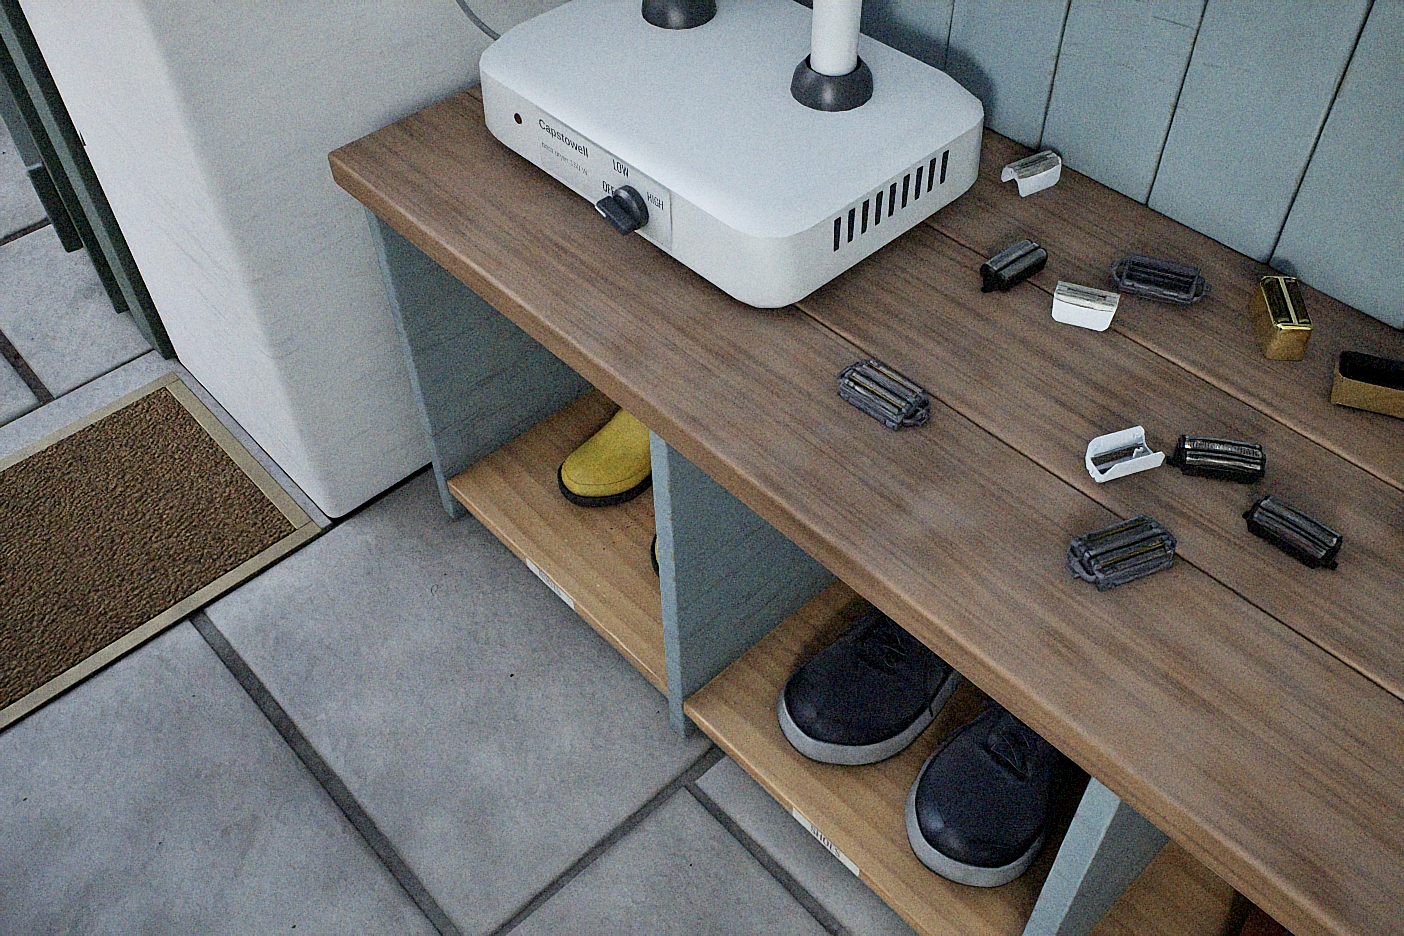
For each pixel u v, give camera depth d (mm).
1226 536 719
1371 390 766
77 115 1245
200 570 1298
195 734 1171
